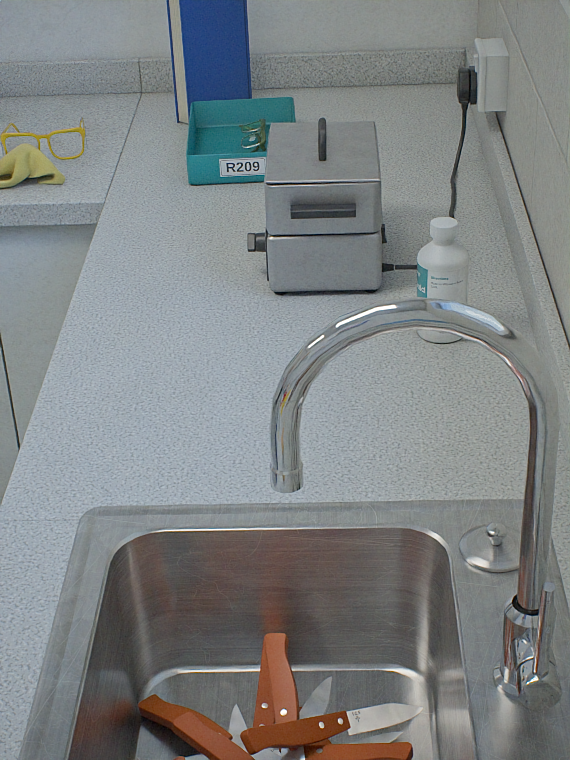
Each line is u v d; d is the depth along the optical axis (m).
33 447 1.430
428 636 1.321
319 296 1.699
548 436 0.962
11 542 1.290
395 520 1.291
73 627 1.178
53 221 2.005
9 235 2.043
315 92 2.358
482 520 1.285
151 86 2.387
